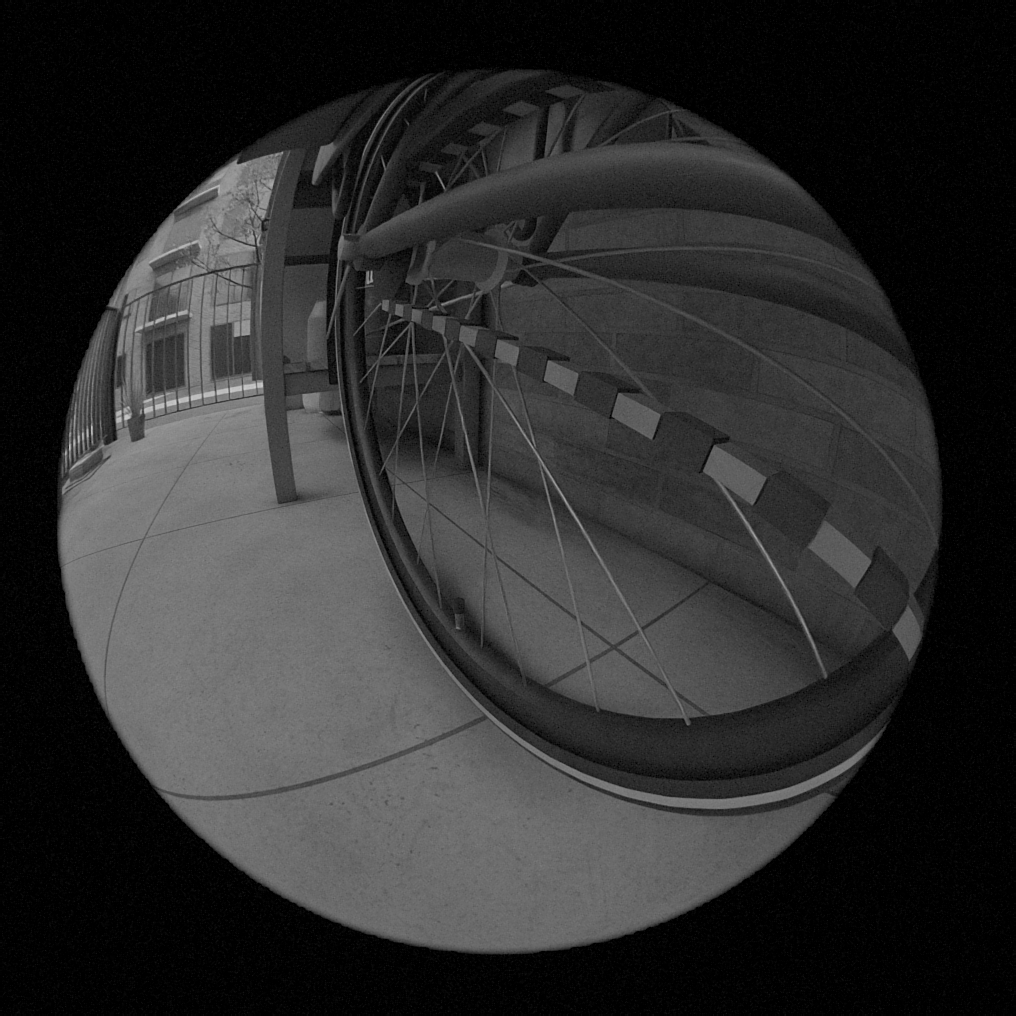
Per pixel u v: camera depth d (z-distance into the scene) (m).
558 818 0.207
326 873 0.140
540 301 0.666
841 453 0.304
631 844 0.179
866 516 0.284
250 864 0.111
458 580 0.493
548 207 0.078
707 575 0.497
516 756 0.260
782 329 0.329
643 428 0.079
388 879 0.150
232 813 0.158
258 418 1.784
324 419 1.644
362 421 0.466
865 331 0.075
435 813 0.209
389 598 0.448
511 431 0.836
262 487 0.793
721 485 0.121
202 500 0.709
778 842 0.121
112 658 0.241
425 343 1.120
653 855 0.165
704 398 0.450
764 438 0.390
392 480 0.852
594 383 0.088
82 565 0.376
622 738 0.159
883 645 0.060
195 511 0.652
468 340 0.132
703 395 0.450
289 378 0.640
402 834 0.189
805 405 0.333
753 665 0.335
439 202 0.104
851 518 0.304
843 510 0.312
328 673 0.326
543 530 0.639
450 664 0.315
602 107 0.152
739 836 0.156
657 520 0.559
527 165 0.072
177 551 0.498
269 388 0.616
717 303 0.392
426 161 0.129
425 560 0.536
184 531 0.566
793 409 0.348
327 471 0.907
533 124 0.216
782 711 0.093
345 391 0.505
